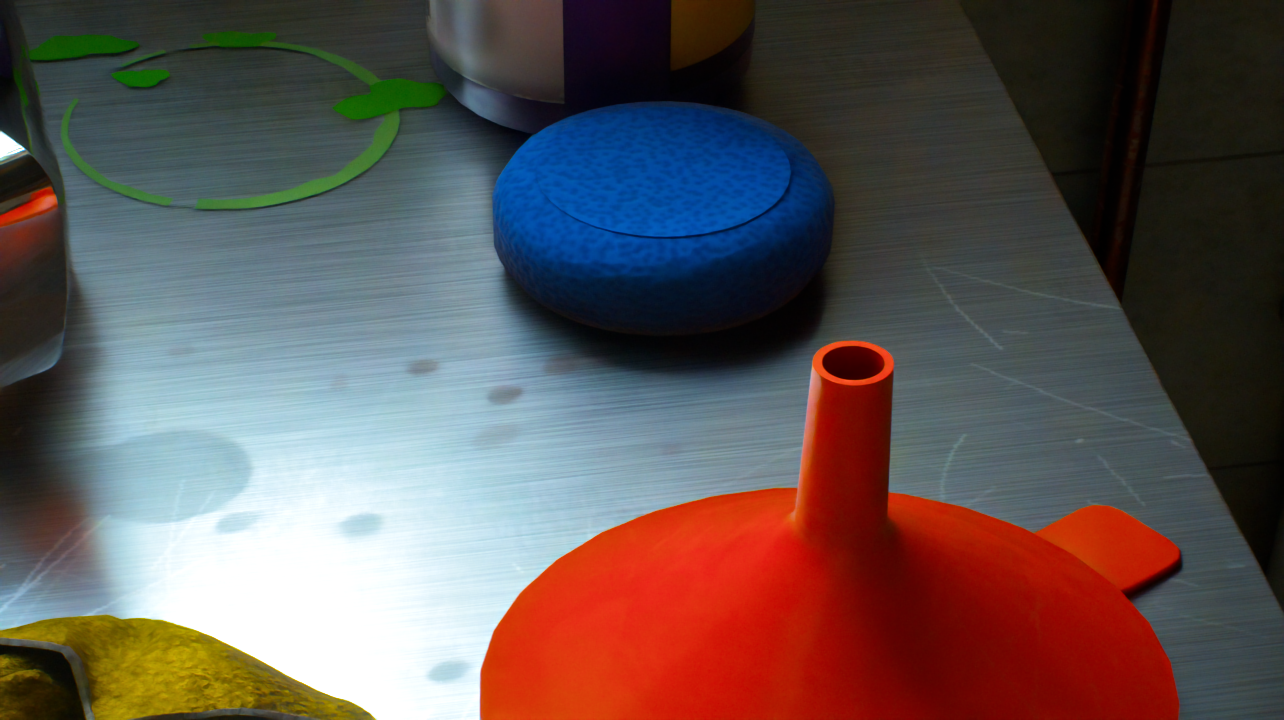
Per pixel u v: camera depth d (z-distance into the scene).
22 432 0.683
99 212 0.741
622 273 0.689
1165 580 0.651
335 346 0.705
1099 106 1.191
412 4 0.807
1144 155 1.177
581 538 0.659
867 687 0.578
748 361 0.702
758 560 0.585
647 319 0.697
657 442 0.682
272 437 0.682
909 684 0.579
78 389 0.694
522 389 0.695
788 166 0.709
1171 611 0.645
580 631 0.609
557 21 0.730
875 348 0.553
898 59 0.790
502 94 0.753
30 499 0.667
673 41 0.740
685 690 0.585
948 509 0.647
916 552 0.586
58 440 0.681
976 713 0.583
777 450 0.680
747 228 0.694
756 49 0.793
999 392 0.695
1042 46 1.164
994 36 1.156
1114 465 0.678
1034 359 0.704
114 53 0.789
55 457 0.677
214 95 0.776
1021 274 0.726
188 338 0.707
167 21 0.800
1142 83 1.147
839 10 0.806
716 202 0.699
